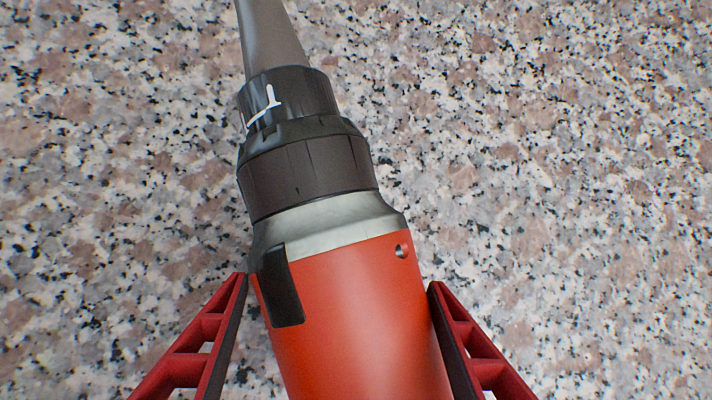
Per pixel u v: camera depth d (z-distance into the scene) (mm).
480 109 381
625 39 435
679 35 453
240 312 119
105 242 293
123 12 326
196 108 324
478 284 349
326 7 365
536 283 361
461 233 354
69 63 310
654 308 383
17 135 294
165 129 316
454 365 107
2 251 279
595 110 409
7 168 288
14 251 280
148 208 304
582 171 393
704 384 380
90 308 284
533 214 373
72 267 286
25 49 305
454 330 113
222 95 331
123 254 295
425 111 368
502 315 349
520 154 381
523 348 348
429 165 359
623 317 374
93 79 312
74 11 317
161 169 311
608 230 387
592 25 428
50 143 297
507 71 395
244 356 300
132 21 326
